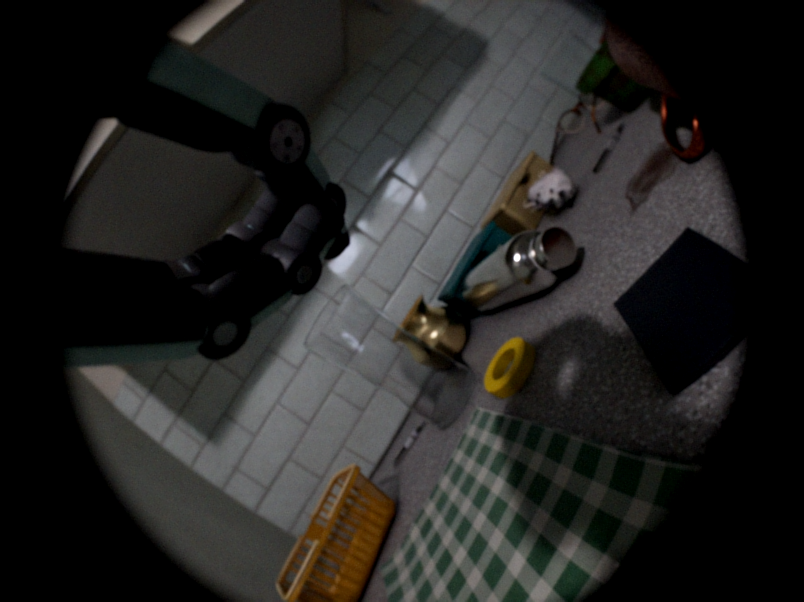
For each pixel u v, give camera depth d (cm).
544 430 21.8
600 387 20.1
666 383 14.7
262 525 53.0
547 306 34.4
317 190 14.1
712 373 12.9
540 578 14.3
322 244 14.0
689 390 13.7
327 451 58.3
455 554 22.0
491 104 74.3
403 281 65.0
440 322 51.9
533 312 36.9
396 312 63.9
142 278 10.8
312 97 65.5
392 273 64.9
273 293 12.5
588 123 60.9
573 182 49.9
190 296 10.2
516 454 23.3
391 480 47.6
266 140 10.8
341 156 67.4
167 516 40.2
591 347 23.4
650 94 36.9
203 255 13.1
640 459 13.4
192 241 57.5
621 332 21.1
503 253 36.2
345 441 59.2
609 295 24.9
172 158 42.1
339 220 14.3
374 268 64.6
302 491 56.7
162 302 9.2
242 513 52.7
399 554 29.1
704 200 19.0
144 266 11.0
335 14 53.7
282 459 57.1
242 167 58.8
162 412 55.4
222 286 11.5
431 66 74.2
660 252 21.4
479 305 47.3
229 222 63.2
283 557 48.3
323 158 66.8
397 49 73.6
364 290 63.7
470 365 46.2
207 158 48.8
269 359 59.5
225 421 56.8
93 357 7.5
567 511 15.8
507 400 30.7
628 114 41.7
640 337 18.2
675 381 14.2
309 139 12.4
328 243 14.4
